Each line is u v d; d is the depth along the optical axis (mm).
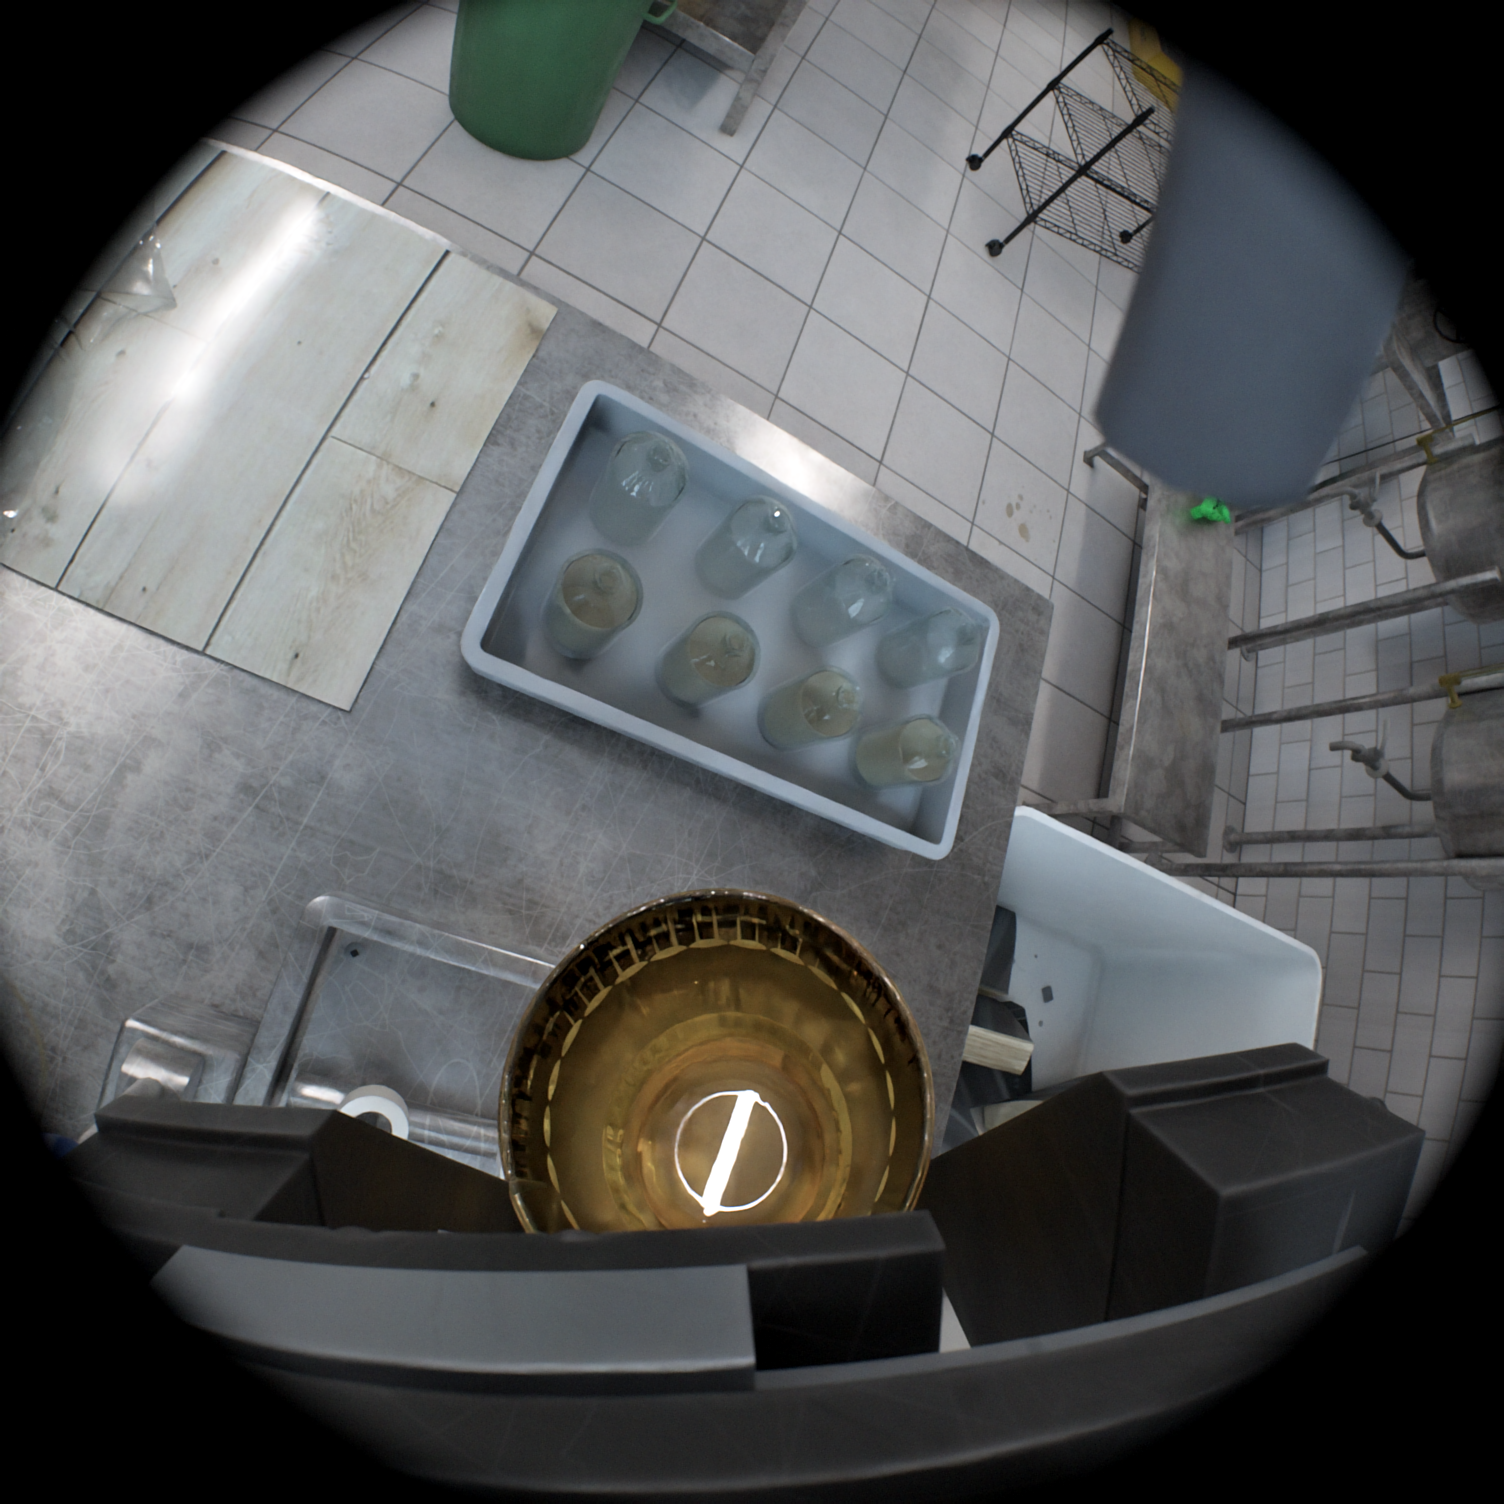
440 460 376
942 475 1778
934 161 1979
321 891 329
